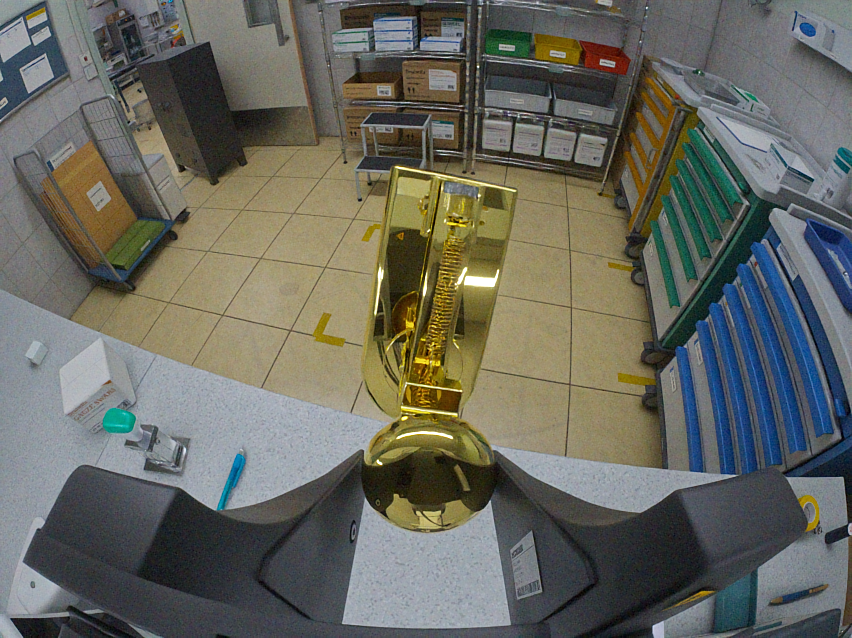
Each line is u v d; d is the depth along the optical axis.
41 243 1.518
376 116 2.152
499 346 1.609
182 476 0.426
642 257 1.666
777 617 0.249
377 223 2.158
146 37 4.614
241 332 1.702
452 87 2.057
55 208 1.519
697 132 1.122
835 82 0.662
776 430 0.586
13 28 0.800
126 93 5.774
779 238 0.672
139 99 5.064
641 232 1.740
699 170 1.062
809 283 0.540
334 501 0.095
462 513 0.115
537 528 0.079
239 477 0.429
